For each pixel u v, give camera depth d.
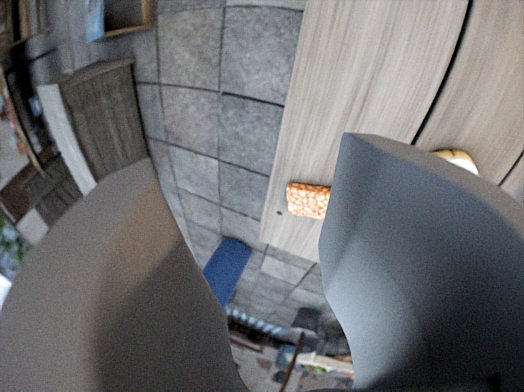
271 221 0.307
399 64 0.114
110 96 0.931
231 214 1.691
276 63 0.778
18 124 0.946
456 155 0.125
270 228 0.320
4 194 1.774
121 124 1.121
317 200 0.226
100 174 1.098
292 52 0.719
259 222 1.619
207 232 2.090
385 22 0.095
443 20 0.069
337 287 0.071
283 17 0.616
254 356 5.356
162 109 1.190
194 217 1.981
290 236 0.315
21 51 1.064
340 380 4.620
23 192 2.288
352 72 0.136
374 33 0.105
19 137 1.171
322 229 0.090
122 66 0.897
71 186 1.931
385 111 0.146
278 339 5.849
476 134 0.111
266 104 0.941
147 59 0.939
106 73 0.817
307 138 0.195
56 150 2.871
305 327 2.379
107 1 0.613
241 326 6.032
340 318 0.073
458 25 0.064
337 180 0.068
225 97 0.987
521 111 0.066
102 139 1.015
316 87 0.157
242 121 1.058
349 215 0.058
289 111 0.183
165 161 1.550
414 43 0.096
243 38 0.734
